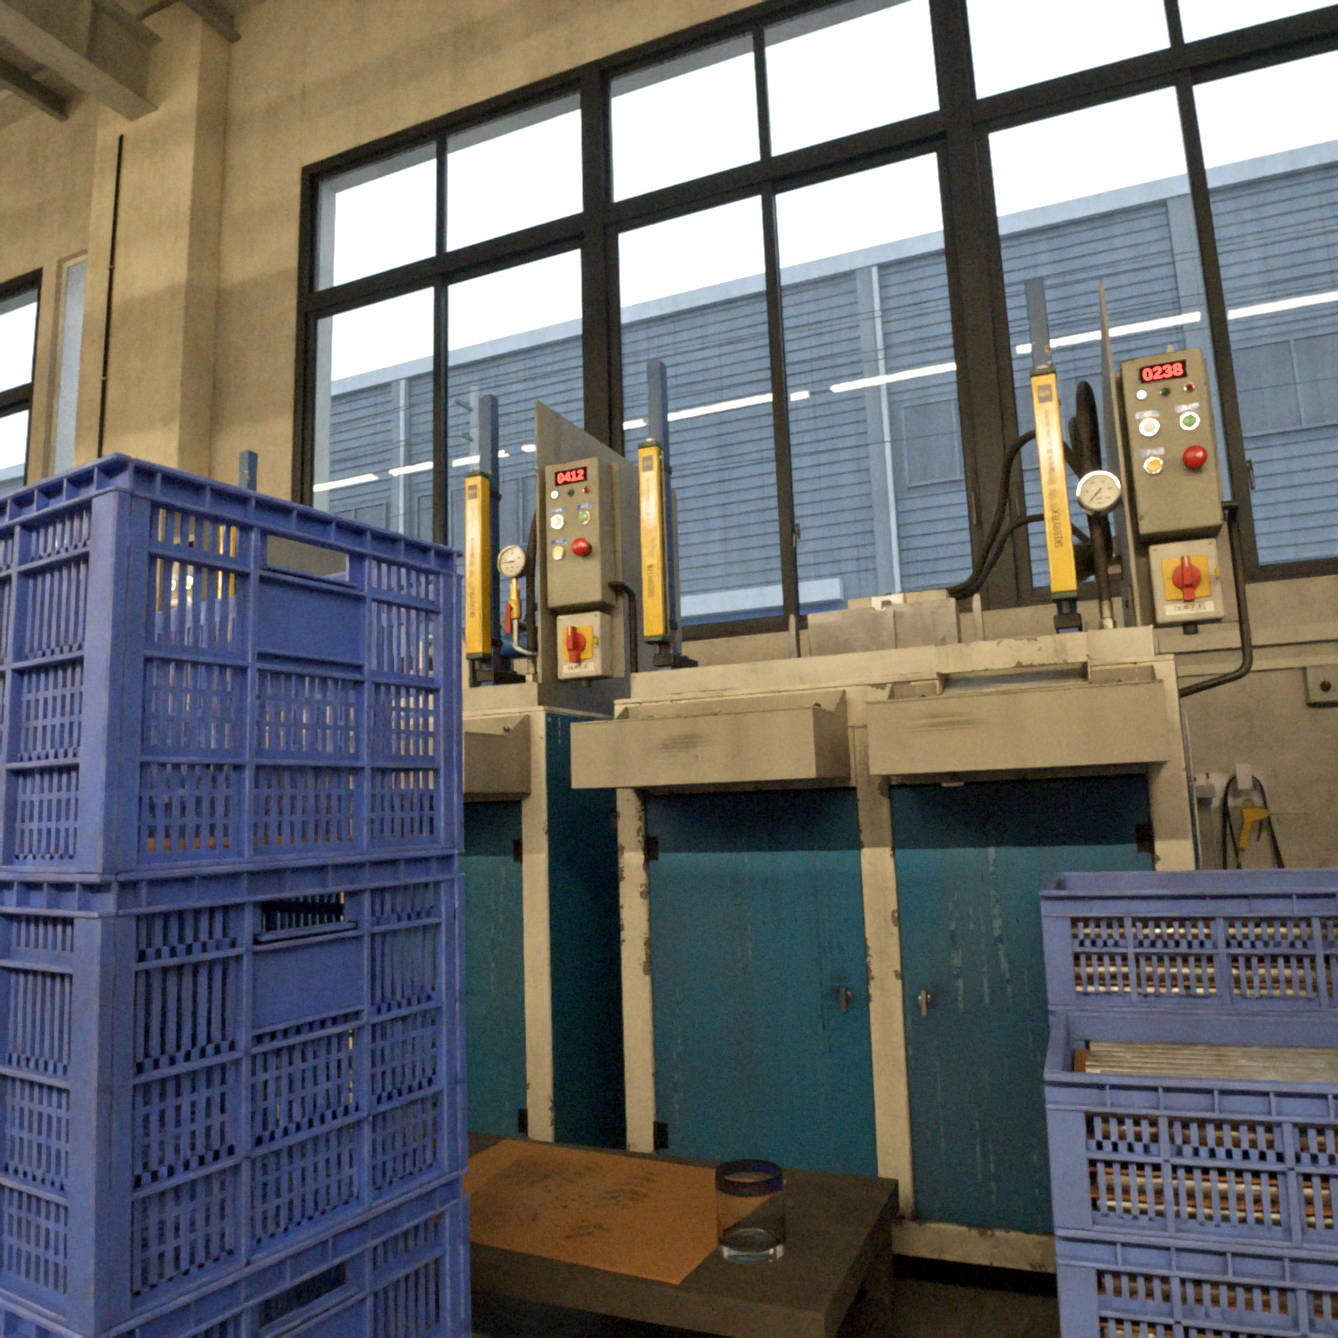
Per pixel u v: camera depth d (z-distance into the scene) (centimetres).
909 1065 160.9
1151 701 132.4
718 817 178.7
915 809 165.3
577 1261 125.7
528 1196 147.7
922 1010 158.7
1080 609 320.4
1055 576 165.5
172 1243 75.5
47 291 553.9
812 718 150.5
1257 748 296.0
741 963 173.9
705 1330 116.0
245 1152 80.8
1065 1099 92.7
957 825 162.4
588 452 230.4
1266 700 296.5
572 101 447.4
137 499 78.7
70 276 554.7
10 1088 78.1
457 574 110.2
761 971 172.4
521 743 191.6
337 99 480.2
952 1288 165.6
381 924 97.3
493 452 217.6
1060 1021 113.5
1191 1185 89.1
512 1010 190.5
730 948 175.0
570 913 196.3
